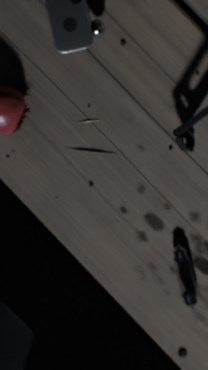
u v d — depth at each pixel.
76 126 0.384
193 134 0.368
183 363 0.395
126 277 0.394
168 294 0.389
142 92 0.370
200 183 0.372
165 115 0.370
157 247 0.385
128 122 0.376
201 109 0.364
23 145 0.394
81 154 0.386
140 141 0.376
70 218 0.396
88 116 0.381
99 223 0.392
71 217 0.395
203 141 0.367
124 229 0.388
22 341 0.056
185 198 0.376
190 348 0.392
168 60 0.363
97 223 0.392
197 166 0.370
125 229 0.388
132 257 0.390
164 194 0.378
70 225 0.396
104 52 0.371
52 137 0.389
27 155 0.395
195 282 0.383
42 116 0.388
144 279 0.391
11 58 0.386
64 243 0.400
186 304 0.379
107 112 0.378
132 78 0.370
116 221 0.389
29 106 0.389
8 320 0.057
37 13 0.377
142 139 0.375
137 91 0.371
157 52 0.364
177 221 0.379
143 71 0.368
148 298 0.393
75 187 0.391
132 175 0.381
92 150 0.384
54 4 0.318
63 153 0.389
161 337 0.395
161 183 0.378
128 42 0.367
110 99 0.376
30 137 0.392
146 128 0.374
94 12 0.369
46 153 0.392
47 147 0.391
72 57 0.377
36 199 0.399
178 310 0.389
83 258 0.398
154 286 0.390
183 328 0.391
